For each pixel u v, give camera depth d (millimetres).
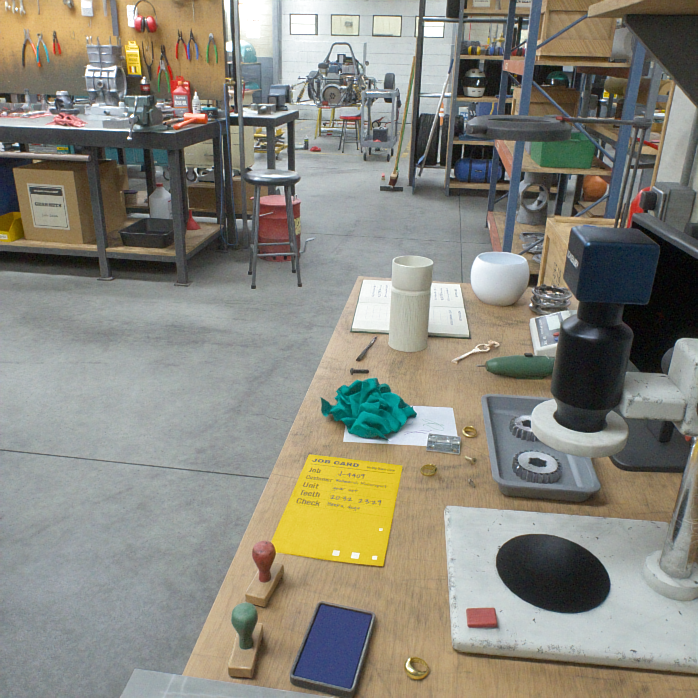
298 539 817
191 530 1981
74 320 3487
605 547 785
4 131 3756
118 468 2265
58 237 4118
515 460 955
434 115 7191
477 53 6409
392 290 1322
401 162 8937
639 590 722
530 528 814
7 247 4120
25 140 3759
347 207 6223
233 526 2002
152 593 1748
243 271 4333
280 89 5164
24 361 3018
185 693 506
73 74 4477
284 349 3207
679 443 1023
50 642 1596
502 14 6249
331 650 655
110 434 2464
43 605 1702
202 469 2271
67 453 2342
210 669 643
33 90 4559
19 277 4116
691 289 882
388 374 1248
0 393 2735
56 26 4370
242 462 2315
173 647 1591
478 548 778
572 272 605
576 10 3613
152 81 4420
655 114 4606
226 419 2583
